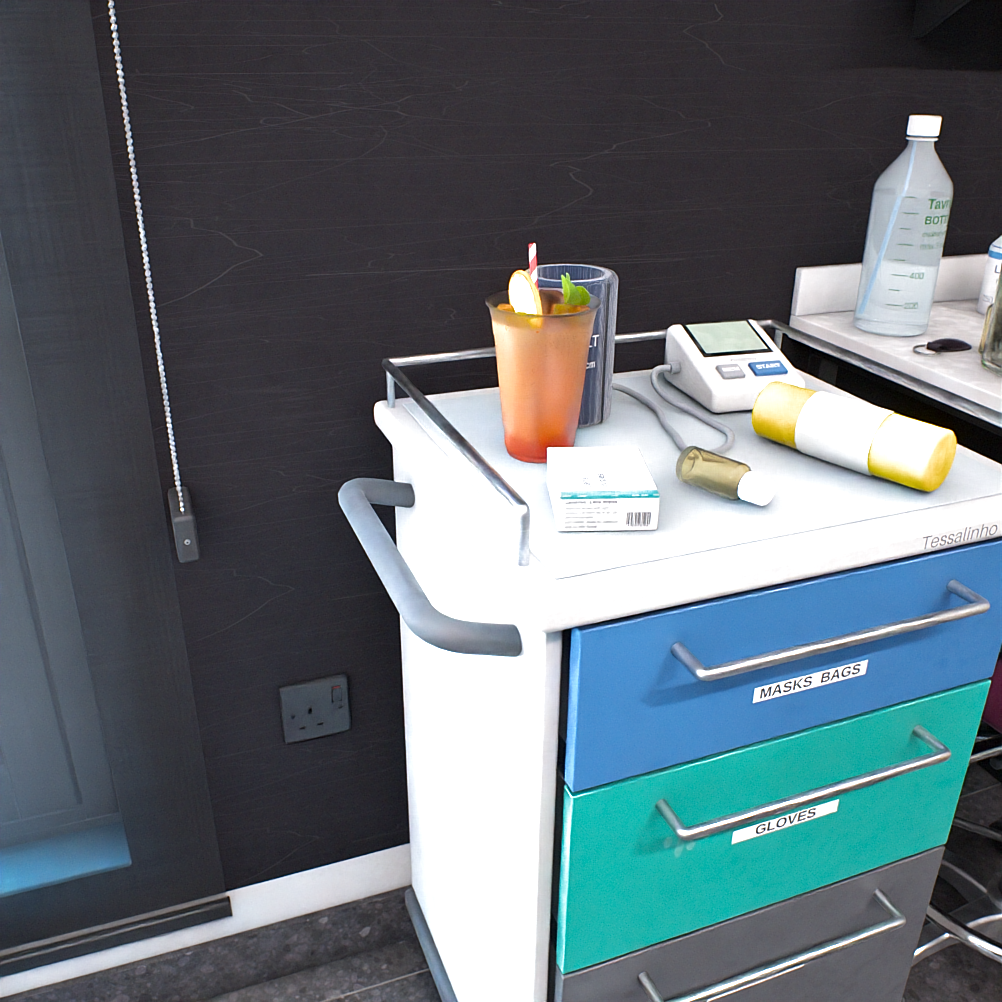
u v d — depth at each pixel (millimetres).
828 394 844
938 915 1187
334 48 929
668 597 676
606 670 690
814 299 1239
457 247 1054
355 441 1102
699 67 1070
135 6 855
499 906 896
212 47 891
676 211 1131
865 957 981
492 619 786
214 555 1096
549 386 807
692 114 1090
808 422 834
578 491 721
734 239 1175
